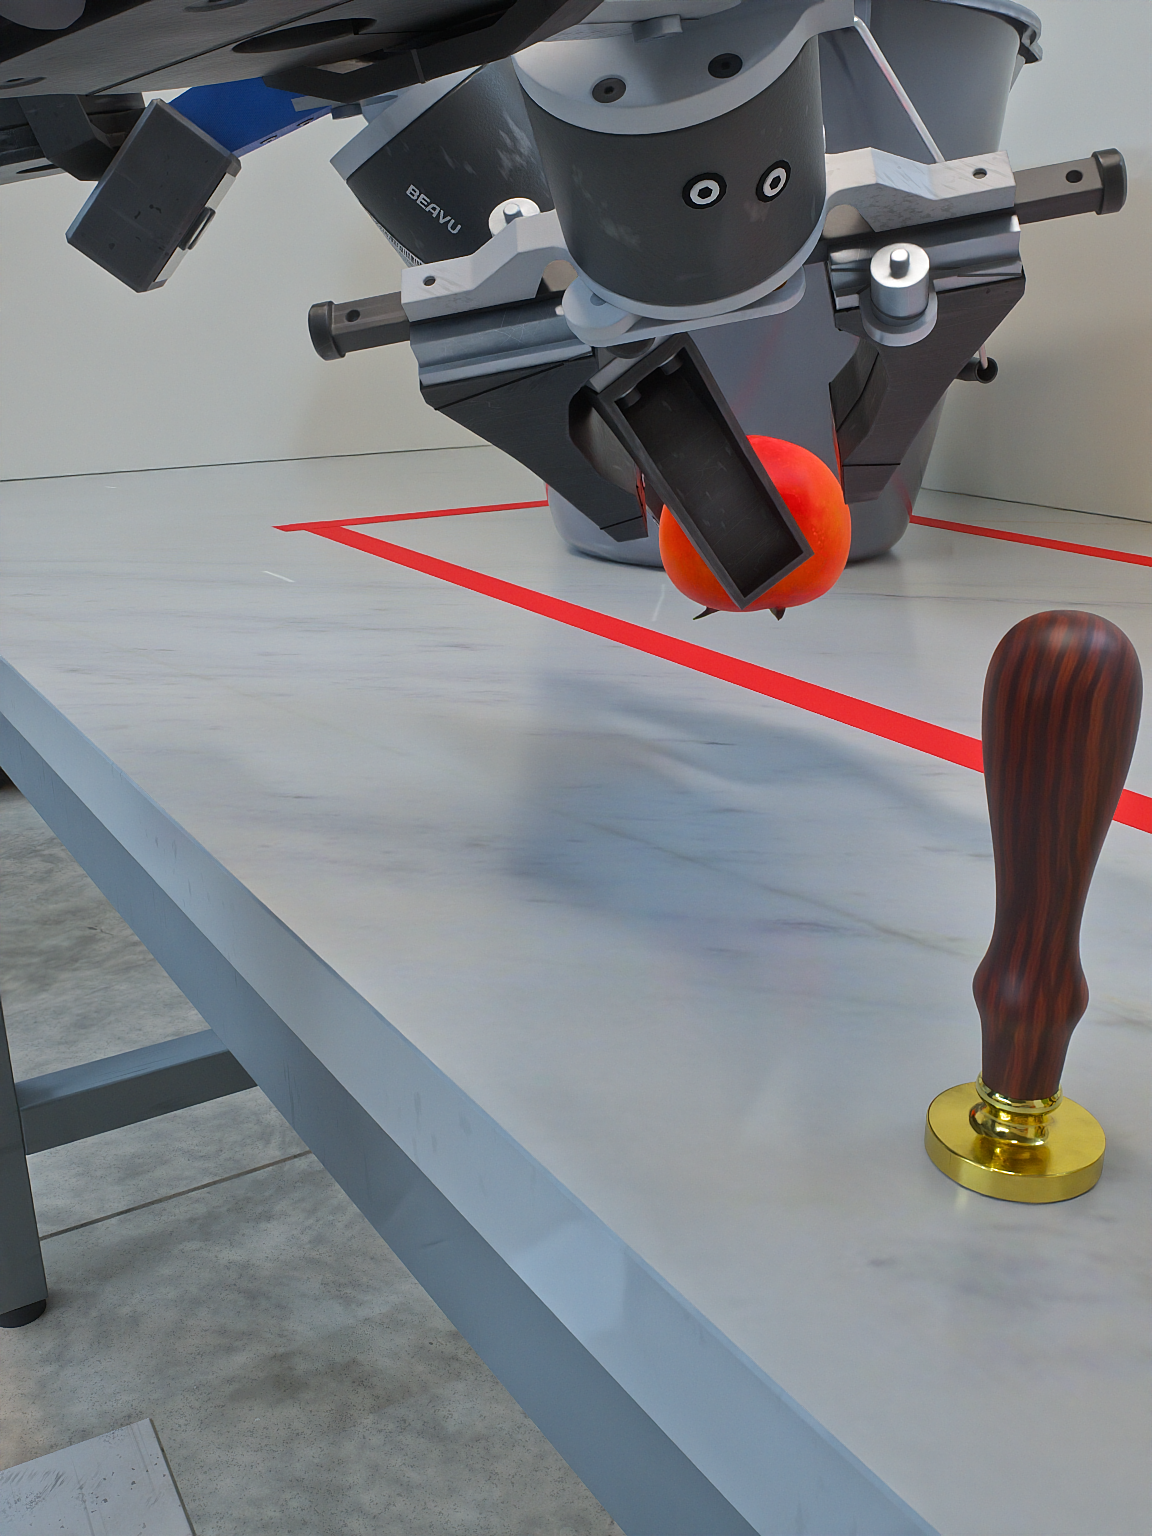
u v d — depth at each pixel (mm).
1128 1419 186
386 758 456
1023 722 211
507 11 175
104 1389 1231
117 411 1195
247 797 421
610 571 760
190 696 528
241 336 1235
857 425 359
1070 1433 184
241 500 1034
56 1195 1500
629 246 273
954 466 1043
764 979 308
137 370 1195
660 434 367
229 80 196
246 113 351
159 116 341
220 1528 1090
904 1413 188
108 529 911
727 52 241
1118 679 207
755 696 523
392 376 1321
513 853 378
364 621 647
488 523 921
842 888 354
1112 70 876
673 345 332
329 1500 1116
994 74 688
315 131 1222
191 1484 1131
